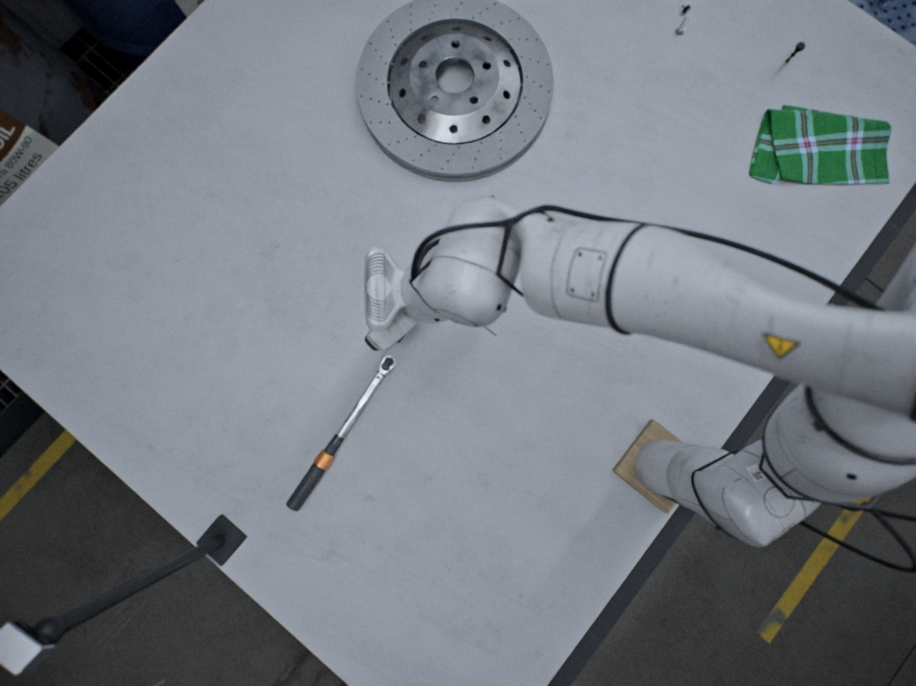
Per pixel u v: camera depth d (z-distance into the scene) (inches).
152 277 36.10
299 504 32.97
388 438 34.61
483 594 33.26
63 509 63.46
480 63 36.29
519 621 33.04
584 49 38.67
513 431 34.71
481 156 36.00
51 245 36.40
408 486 34.18
